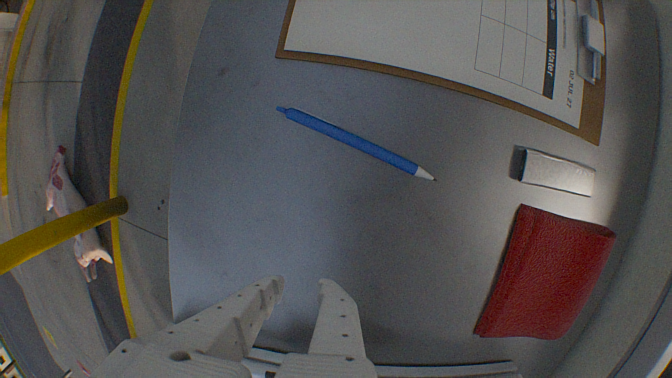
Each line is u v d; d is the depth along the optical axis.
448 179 0.220
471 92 0.199
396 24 0.187
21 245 0.487
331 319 0.077
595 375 0.216
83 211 0.908
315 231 0.235
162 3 0.960
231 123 0.215
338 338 0.068
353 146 0.210
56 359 2.065
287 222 0.234
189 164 0.225
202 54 0.200
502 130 0.207
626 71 0.178
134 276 1.355
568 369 0.272
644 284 0.195
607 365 0.204
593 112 0.193
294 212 0.231
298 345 0.268
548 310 0.233
